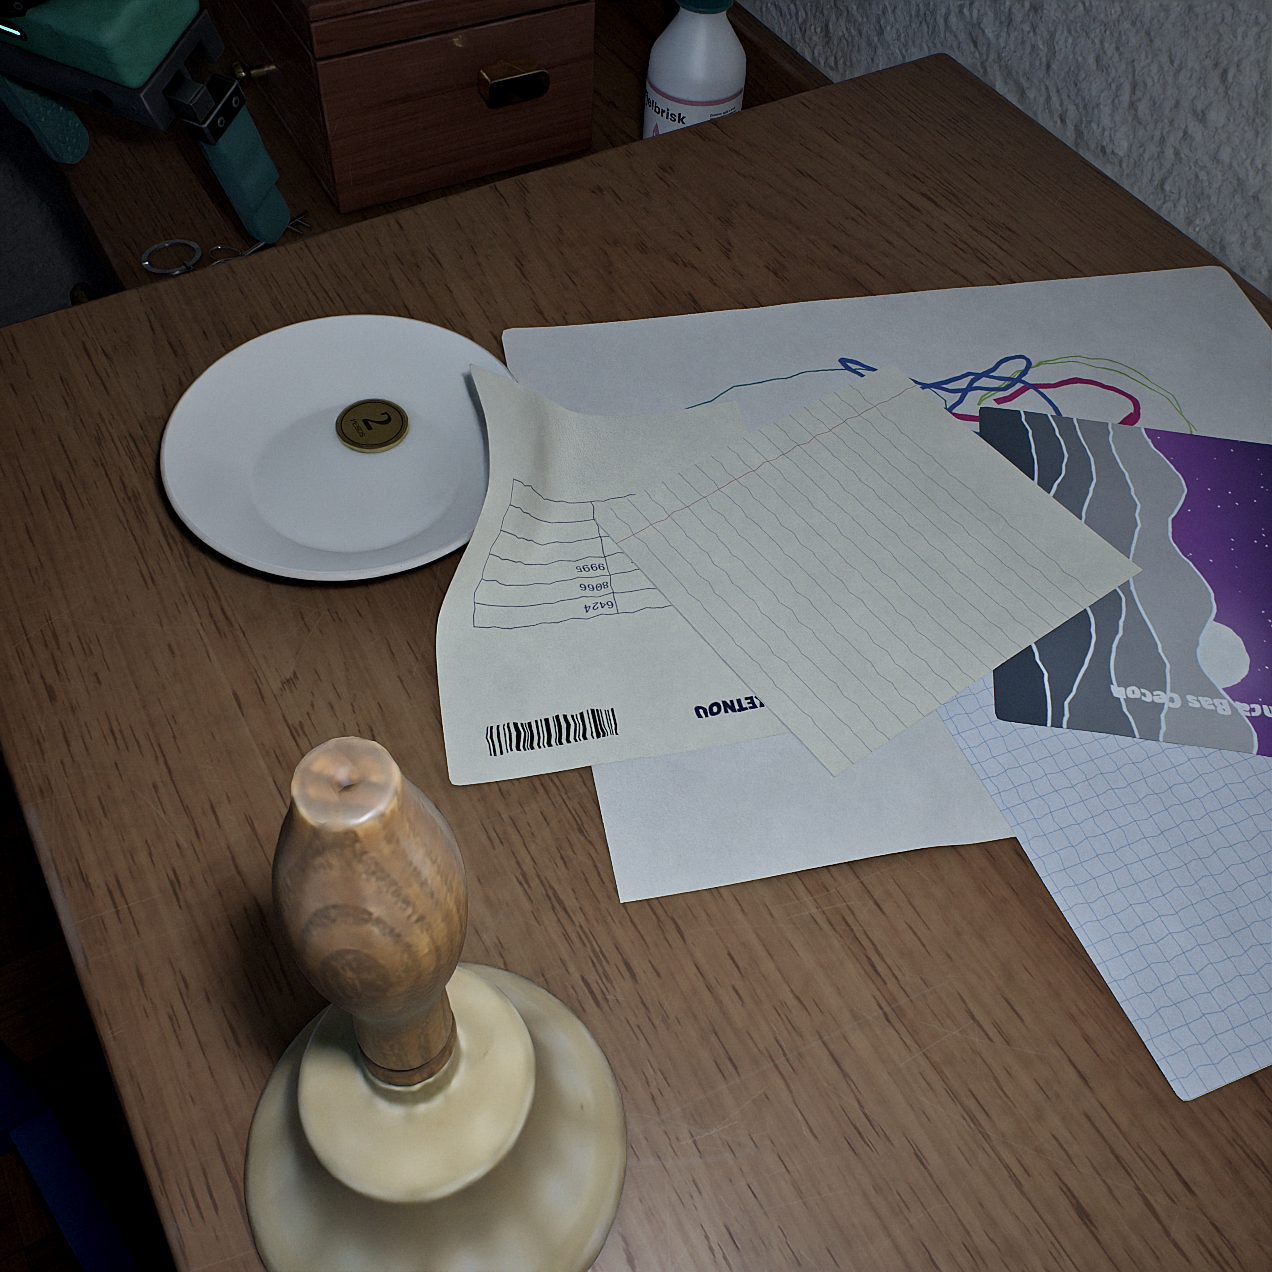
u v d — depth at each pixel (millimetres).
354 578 335
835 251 469
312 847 146
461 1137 220
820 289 455
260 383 387
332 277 446
